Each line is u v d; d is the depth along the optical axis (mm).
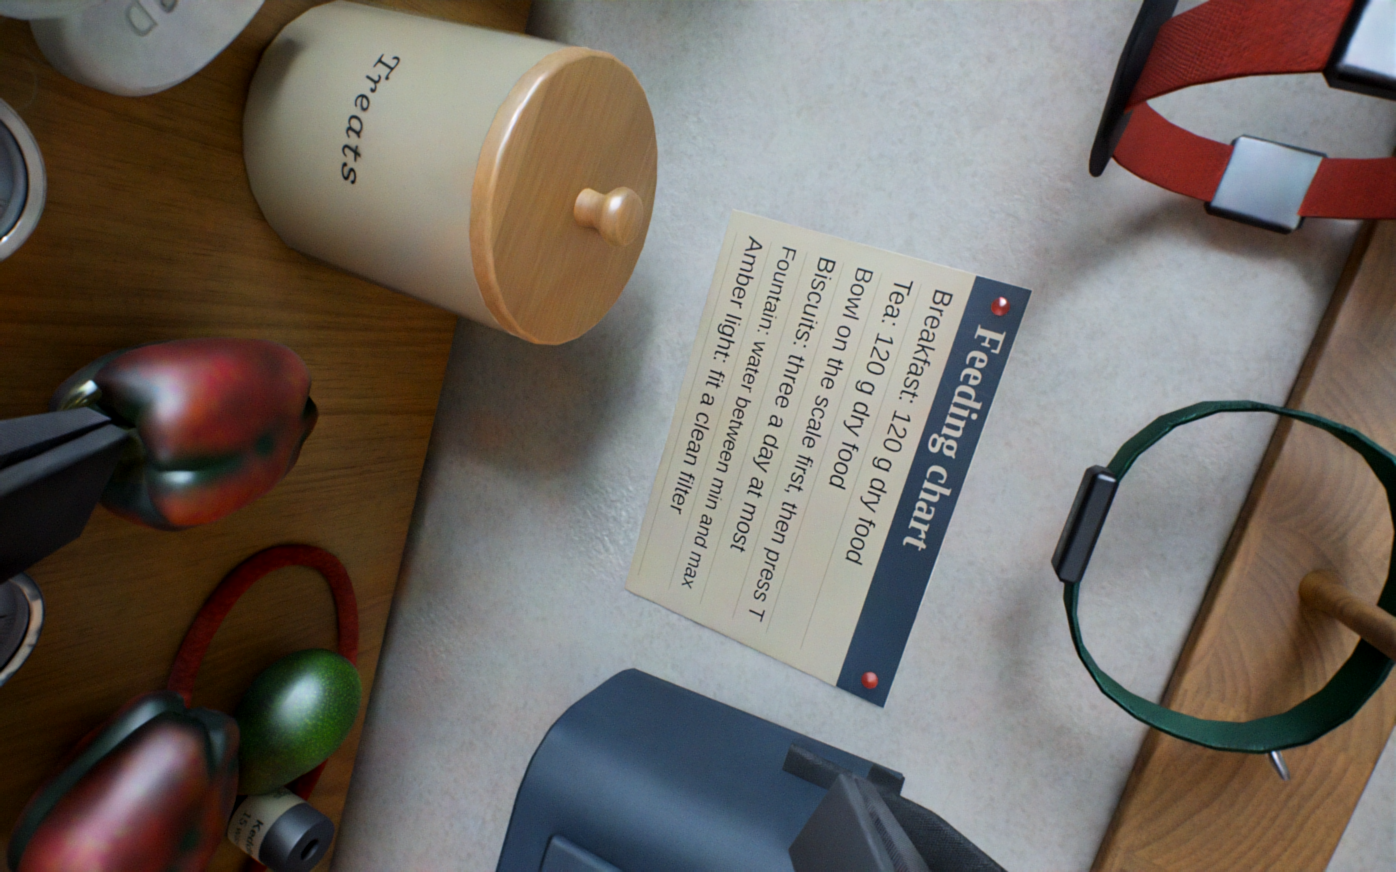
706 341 475
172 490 301
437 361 511
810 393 454
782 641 469
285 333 406
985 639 429
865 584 449
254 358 330
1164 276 389
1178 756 383
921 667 443
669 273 483
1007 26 408
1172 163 357
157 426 292
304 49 341
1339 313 351
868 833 79
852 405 446
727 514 476
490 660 548
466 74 316
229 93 343
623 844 346
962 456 426
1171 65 248
